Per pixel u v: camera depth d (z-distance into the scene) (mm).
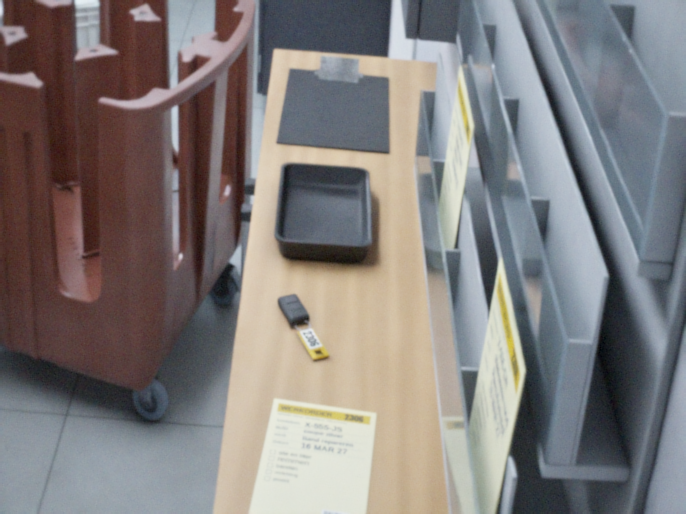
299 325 1645
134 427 2878
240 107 3072
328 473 1393
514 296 992
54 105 3036
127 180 2510
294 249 1773
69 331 2744
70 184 3155
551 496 1049
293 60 2436
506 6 1224
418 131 1532
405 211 1941
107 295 2660
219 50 2725
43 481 2687
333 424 1470
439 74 1486
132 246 2581
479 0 1438
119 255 2601
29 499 2633
